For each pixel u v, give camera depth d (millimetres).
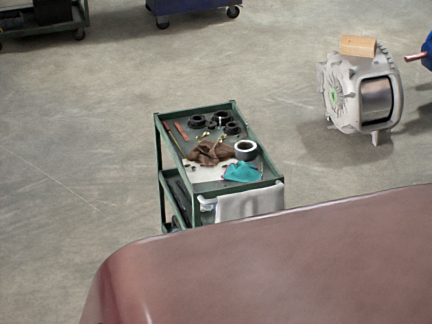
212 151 4916
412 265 2558
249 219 2804
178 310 2456
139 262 2661
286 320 2400
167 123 5219
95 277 2780
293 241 2686
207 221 5070
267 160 4869
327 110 6740
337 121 6528
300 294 2481
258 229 2752
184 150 5000
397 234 2684
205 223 5056
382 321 2381
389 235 2682
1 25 7685
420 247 2624
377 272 2541
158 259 2654
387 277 2521
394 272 2537
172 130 5160
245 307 2449
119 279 2647
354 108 6283
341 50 6355
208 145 5013
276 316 2414
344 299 2456
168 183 5342
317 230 2727
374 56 6333
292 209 2839
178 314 2443
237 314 2428
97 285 2742
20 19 7720
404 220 2743
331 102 6580
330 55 6530
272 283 2526
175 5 7866
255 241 2698
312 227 2742
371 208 2812
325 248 2647
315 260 2601
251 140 5063
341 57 6373
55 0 7710
